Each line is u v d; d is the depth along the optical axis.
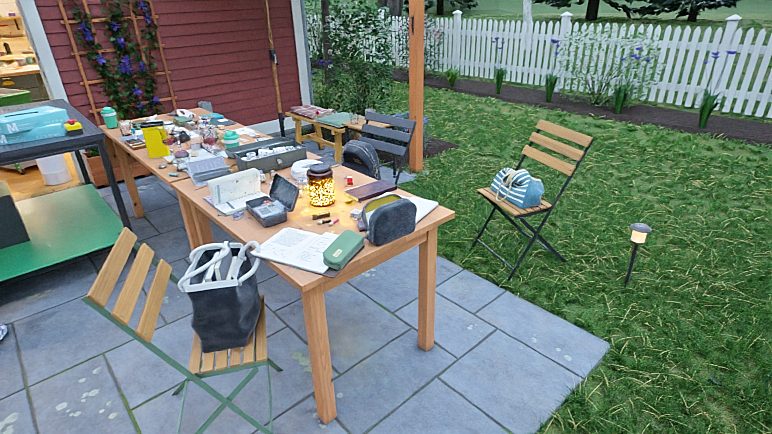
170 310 2.505
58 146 2.357
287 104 5.413
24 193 4.067
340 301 2.537
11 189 4.165
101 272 1.358
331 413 1.817
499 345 2.193
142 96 4.339
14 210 2.692
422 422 1.816
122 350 2.232
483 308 2.455
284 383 2.017
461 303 2.493
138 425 1.842
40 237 2.827
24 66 5.209
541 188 2.550
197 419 1.858
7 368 2.144
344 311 2.457
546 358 2.109
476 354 2.143
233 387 2.004
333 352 2.181
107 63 4.059
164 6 4.219
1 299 2.640
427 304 2.038
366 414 1.858
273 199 1.930
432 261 1.955
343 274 1.616
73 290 2.700
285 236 1.692
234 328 1.549
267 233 1.738
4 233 2.696
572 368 2.050
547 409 1.857
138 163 4.262
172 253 3.056
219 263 1.559
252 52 4.925
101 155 2.511
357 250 1.584
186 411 1.896
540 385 1.968
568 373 2.023
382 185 2.083
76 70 3.928
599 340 2.205
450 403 1.895
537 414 1.836
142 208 3.547
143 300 2.594
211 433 1.797
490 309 2.439
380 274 2.765
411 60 3.811
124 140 2.842
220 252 1.625
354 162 2.881
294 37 5.201
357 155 2.745
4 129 2.265
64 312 2.513
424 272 1.973
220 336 1.554
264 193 2.084
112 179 2.594
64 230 2.904
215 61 4.688
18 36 6.489
